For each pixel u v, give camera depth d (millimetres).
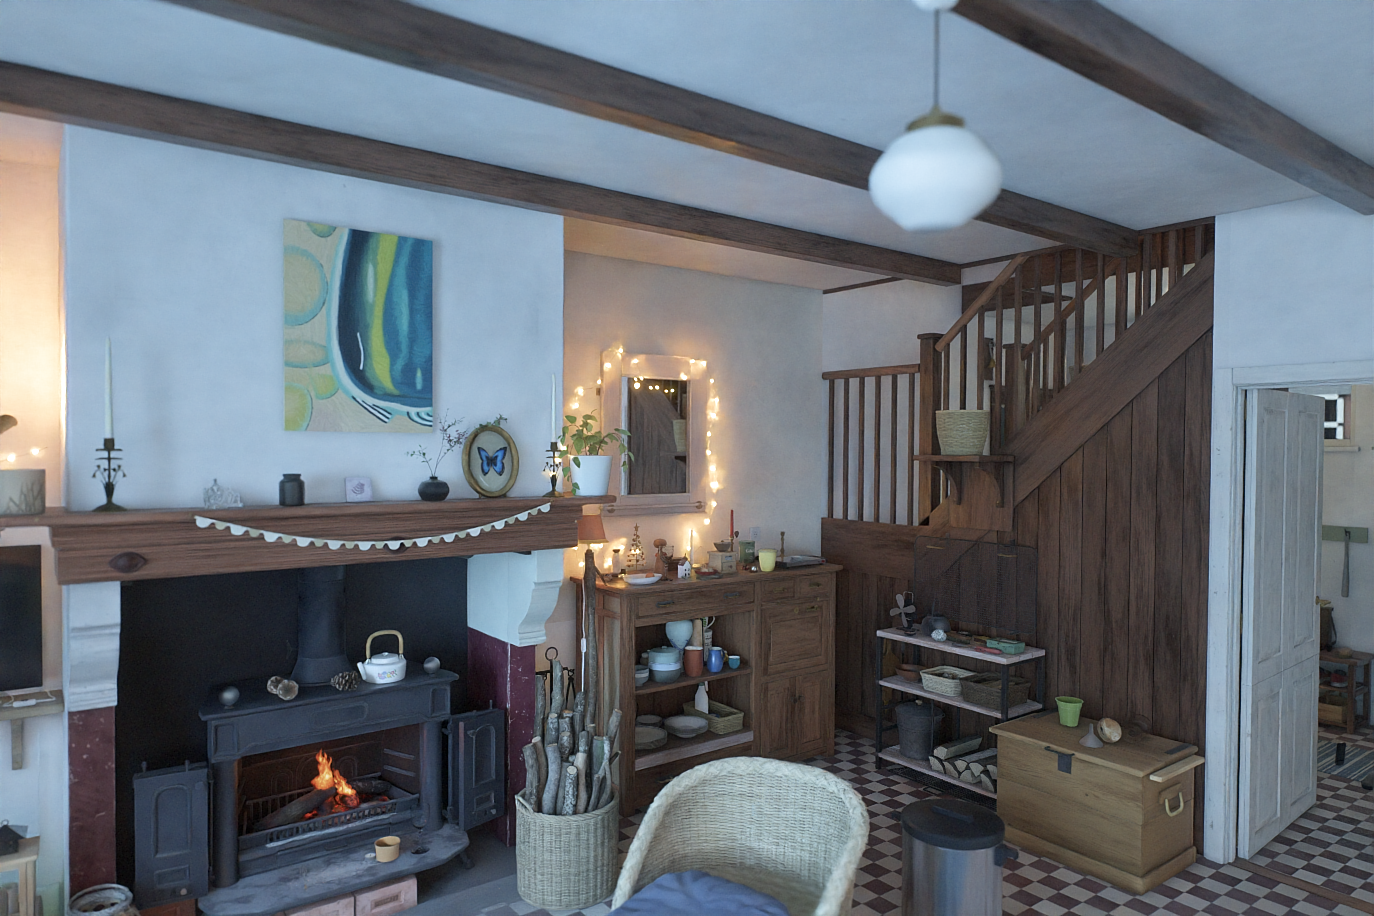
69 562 2605
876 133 2779
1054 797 3746
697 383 4929
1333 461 5792
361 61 2279
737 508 5170
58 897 3219
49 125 2751
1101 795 3582
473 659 4113
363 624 3869
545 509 3432
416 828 3603
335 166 2792
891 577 5156
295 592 3700
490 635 3961
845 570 5444
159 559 2743
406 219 3251
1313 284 3451
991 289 4591
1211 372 3750
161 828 2996
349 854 3399
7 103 2291
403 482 3265
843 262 4195
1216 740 3731
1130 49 2035
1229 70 2302
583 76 2239
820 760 4928
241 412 2932
